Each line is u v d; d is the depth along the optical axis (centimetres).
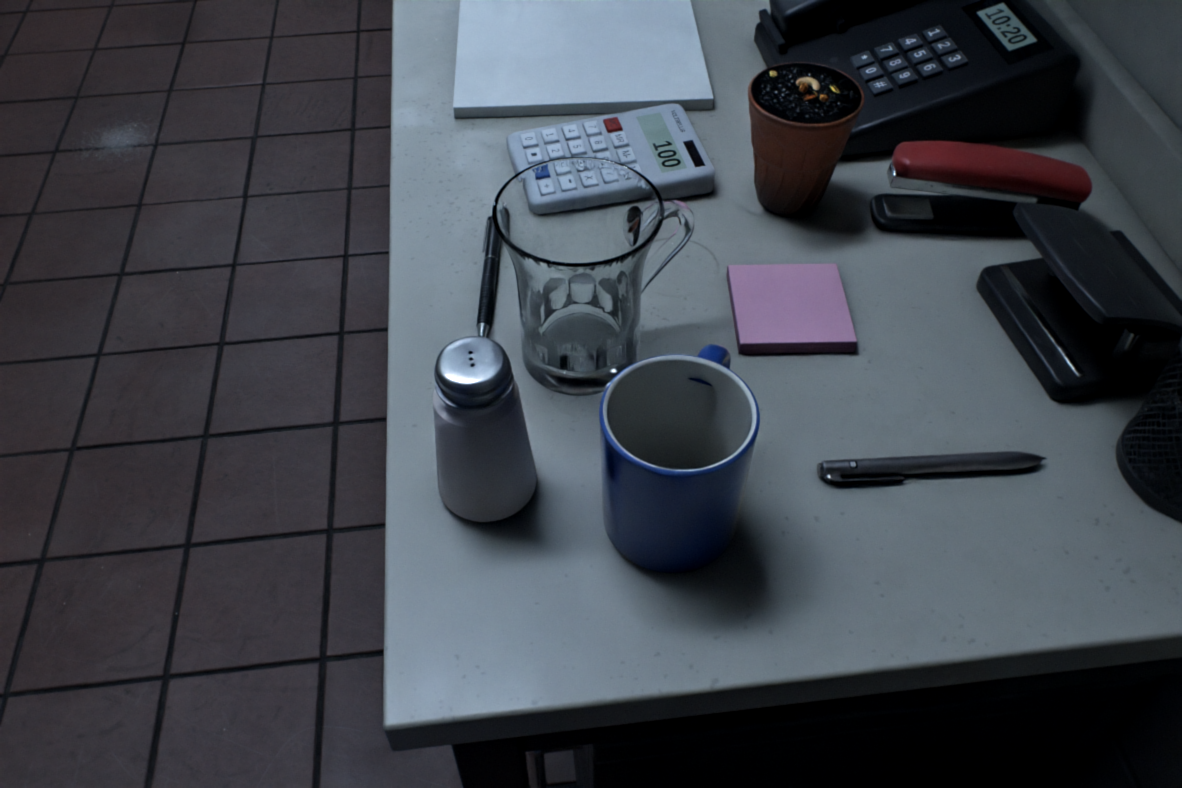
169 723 126.8
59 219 192.7
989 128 80.3
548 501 58.7
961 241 73.7
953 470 59.3
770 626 53.3
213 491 150.4
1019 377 64.9
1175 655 54.7
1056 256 61.5
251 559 142.5
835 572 55.5
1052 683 57.6
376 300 177.2
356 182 199.8
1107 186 77.8
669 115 81.2
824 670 51.7
